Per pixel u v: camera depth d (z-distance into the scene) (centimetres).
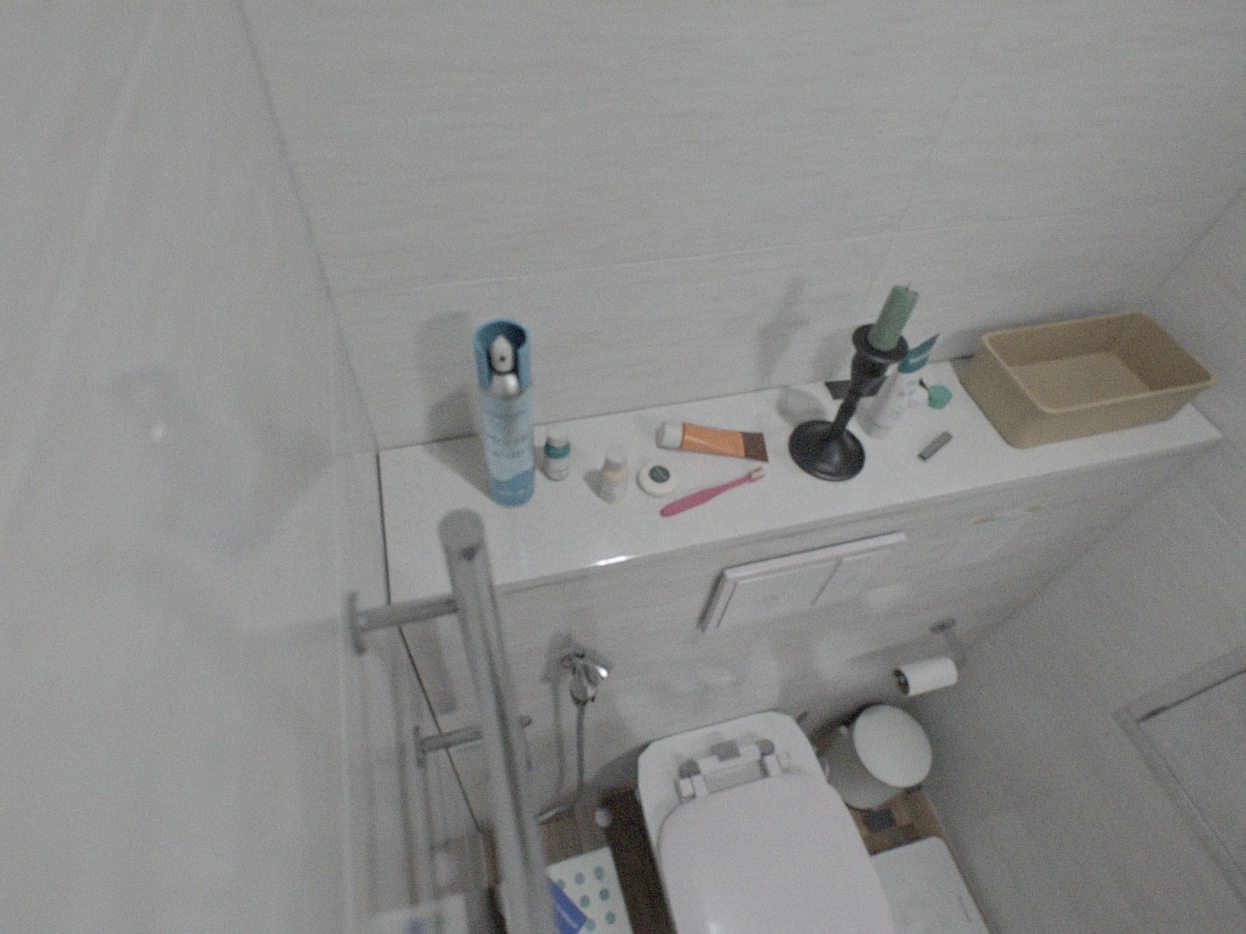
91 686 15.9
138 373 21.1
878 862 159.1
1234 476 91.3
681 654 102.8
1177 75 69.3
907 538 91.1
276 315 40.9
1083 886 127.3
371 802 44.8
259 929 23.2
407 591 70.2
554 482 79.7
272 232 43.6
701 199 65.9
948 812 163.5
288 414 39.8
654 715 123.5
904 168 69.4
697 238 69.4
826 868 120.0
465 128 55.0
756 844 121.6
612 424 85.7
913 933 151.0
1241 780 96.4
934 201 73.8
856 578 92.5
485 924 129.8
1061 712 125.8
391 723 58.4
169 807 18.5
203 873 19.9
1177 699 103.6
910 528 88.8
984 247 81.3
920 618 120.2
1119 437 90.0
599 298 72.1
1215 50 68.1
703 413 87.8
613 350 78.5
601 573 76.2
